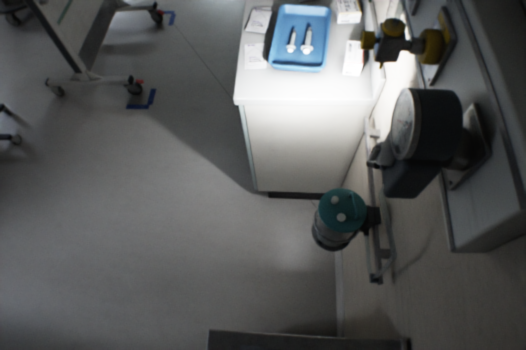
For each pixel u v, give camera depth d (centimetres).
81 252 183.8
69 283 176.5
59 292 174.5
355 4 120.2
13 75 251.3
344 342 76.6
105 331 164.6
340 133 126.1
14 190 204.4
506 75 33.4
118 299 171.4
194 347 159.3
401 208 82.3
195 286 171.9
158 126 218.1
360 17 123.1
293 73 113.2
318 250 175.7
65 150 214.8
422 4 54.9
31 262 182.7
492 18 37.3
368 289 111.5
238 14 260.3
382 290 95.5
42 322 167.6
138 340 162.0
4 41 271.6
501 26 36.7
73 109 229.5
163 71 239.1
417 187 42.3
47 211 196.3
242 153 205.0
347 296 147.6
